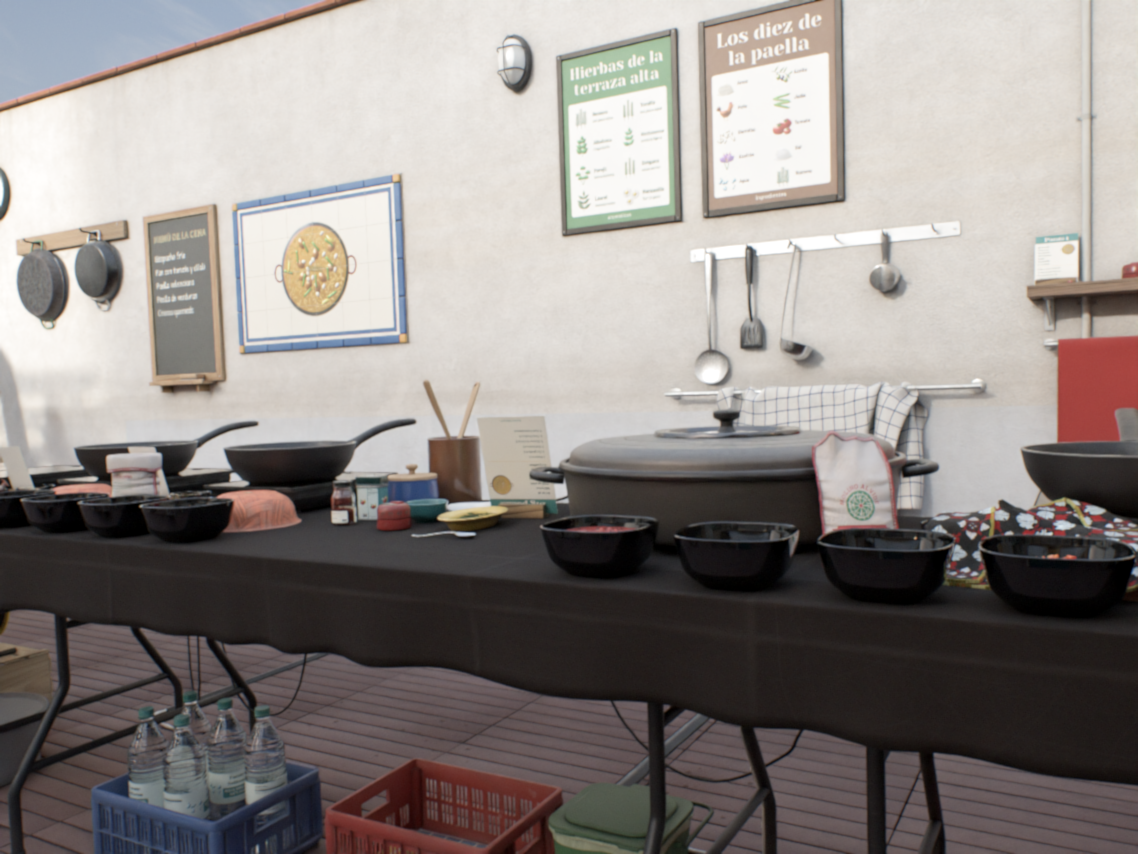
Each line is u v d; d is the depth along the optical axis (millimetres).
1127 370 2437
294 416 4063
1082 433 2499
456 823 2091
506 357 3495
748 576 1140
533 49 3350
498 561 1430
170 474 2488
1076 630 951
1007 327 2645
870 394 2745
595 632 1236
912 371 2780
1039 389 2616
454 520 1708
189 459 2517
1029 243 2604
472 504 2045
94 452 2369
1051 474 1331
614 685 1232
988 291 2663
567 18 3274
